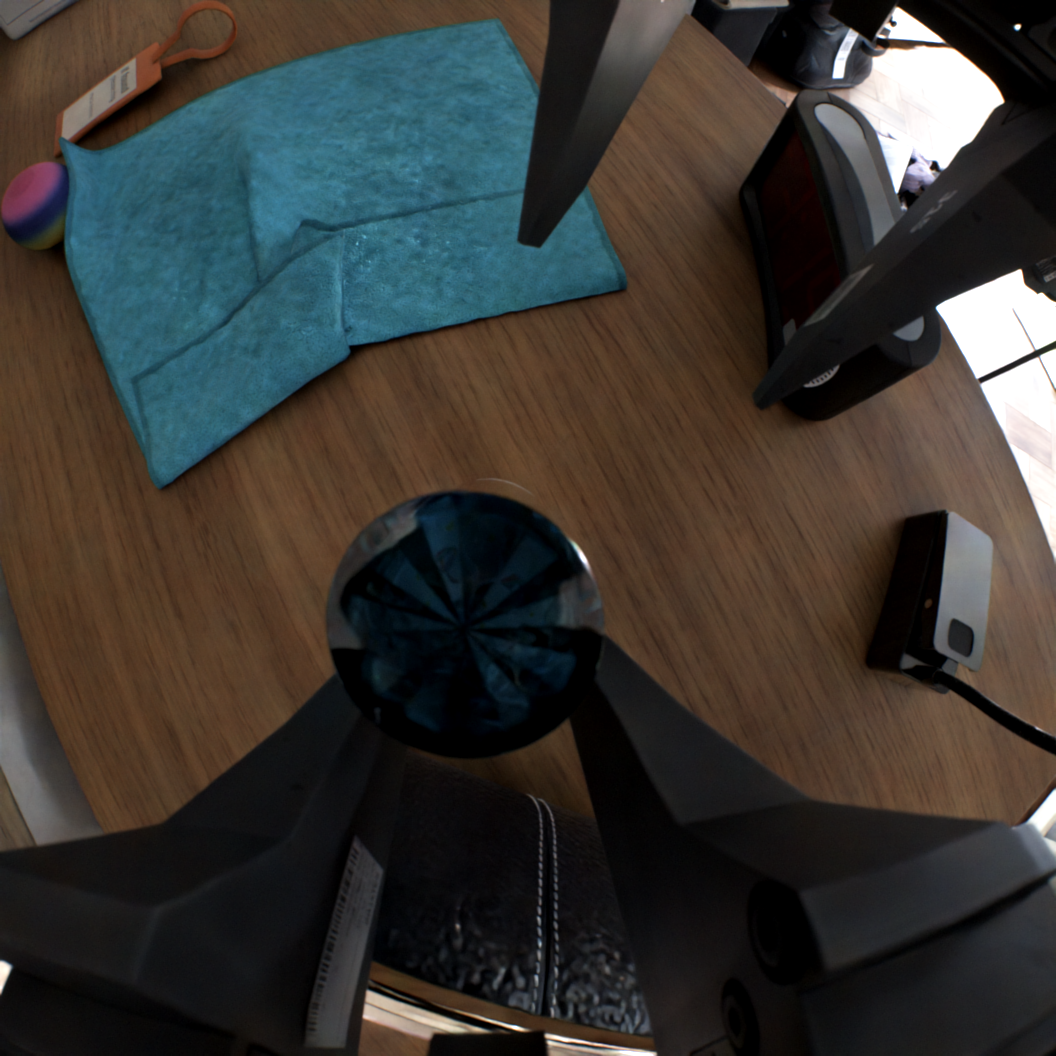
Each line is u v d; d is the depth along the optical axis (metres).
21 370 0.203
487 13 0.253
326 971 0.050
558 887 0.121
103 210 0.215
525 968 0.092
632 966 0.100
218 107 0.229
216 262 0.215
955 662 0.191
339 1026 0.051
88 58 0.236
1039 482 1.069
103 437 0.203
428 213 0.222
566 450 0.216
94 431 0.203
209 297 0.212
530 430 0.216
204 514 0.202
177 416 0.200
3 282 0.209
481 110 0.236
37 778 0.181
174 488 0.202
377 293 0.214
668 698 0.071
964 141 1.251
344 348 0.203
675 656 0.207
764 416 0.224
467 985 0.085
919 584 0.196
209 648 0.195
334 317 0.197
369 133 0.230
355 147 0.228
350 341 0.208
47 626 0.189
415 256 0.219
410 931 0.093
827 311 0.080
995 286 1.150
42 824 0.169
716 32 1.024
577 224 0.226
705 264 0.233
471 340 0.219
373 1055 0.172
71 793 0.197
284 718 0.193
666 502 0.215
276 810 0.051
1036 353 0.332
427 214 0.222
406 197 0.225
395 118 0.233
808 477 0.222
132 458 0.202
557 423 0.217
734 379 0.225
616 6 0.058
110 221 0.215
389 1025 0.074
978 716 0.213
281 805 0.052
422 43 0.243
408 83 0.237
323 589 0.202
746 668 0.209
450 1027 0.075
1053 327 1.151
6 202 0.172
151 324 0.209
